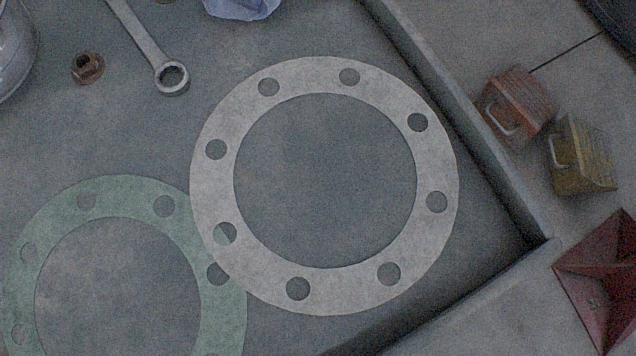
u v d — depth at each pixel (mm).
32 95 426
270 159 407
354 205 396
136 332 366
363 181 402
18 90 428
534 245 381
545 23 1399
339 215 394
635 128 1297
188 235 387
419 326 370
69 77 431
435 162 405
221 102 419
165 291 375
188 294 375
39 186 400
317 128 415
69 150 410
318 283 375
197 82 428
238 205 396
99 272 379
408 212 395
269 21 447
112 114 419
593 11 1386
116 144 411
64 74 432
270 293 373
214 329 366
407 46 420
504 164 375
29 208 394
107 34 445
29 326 363
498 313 1145
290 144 411
